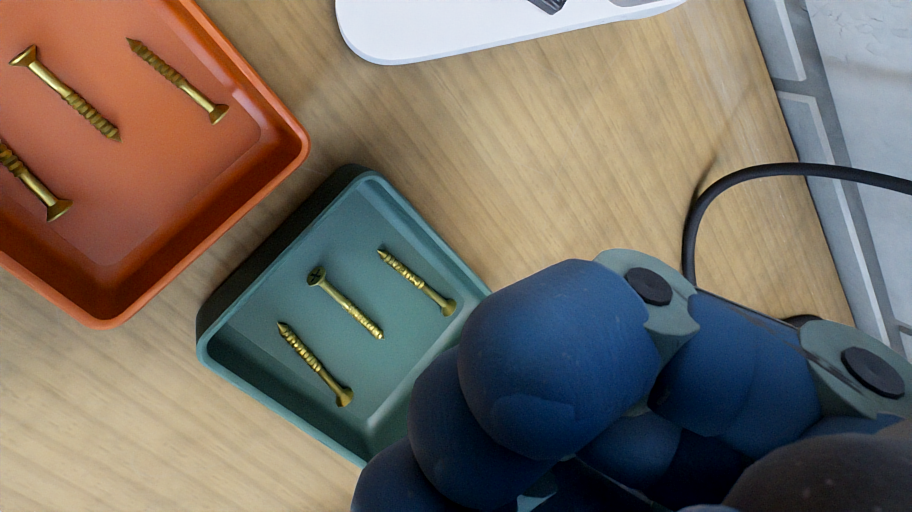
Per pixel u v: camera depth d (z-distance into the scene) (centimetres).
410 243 23.6
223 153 19.3
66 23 16.4
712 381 5.6
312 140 21.2
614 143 29.1
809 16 31.2
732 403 5.6
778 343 5.8
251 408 21.8
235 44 19.2
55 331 18.1
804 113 35.8
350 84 21.5
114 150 17.6
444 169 24.3
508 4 20.4
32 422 18.2
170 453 20.6
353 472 24.7
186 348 20.2
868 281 43.2
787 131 36.7
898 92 29.9
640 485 6.6
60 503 19.1
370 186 21.9
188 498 21.2
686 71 30.8
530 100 25.9
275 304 21.1
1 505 18.2
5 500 18.2
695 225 32.5
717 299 6.3
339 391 22.6
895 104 30.6
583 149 28.1
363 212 22.3
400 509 6.1
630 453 6.5
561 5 20.1
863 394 5.5
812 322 6.2
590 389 5.0
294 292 21.4
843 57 30.9
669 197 32.0
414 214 21.3
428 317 24.7
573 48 26.6
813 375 5.6
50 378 18.2
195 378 20.6
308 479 23.7
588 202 28.9
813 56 32.8
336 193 19.9
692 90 31.4
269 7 19.5
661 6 21.9
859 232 40.4
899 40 27.9
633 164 30.1
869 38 29.0
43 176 16.8
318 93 20.9
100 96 17.2
